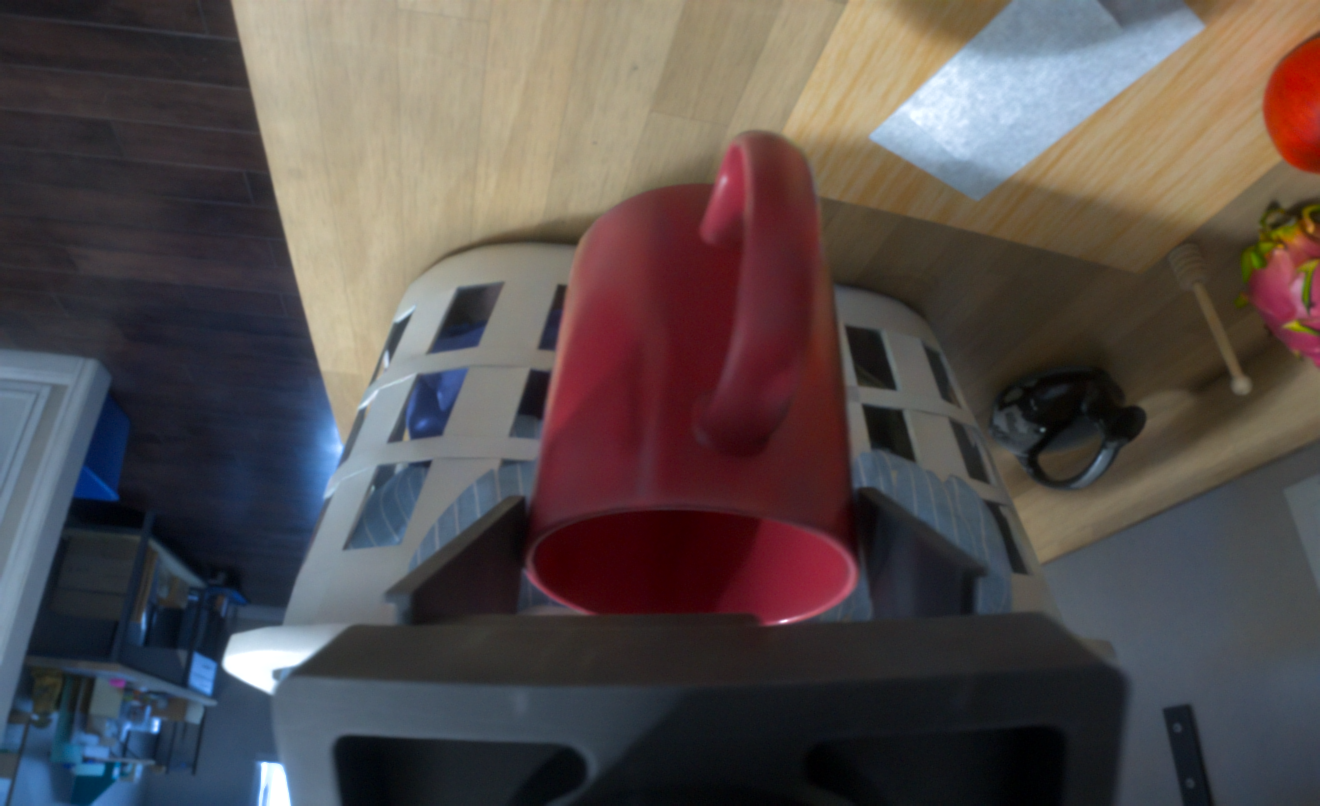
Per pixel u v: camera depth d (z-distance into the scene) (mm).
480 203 418
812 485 153
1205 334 537
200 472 3289
